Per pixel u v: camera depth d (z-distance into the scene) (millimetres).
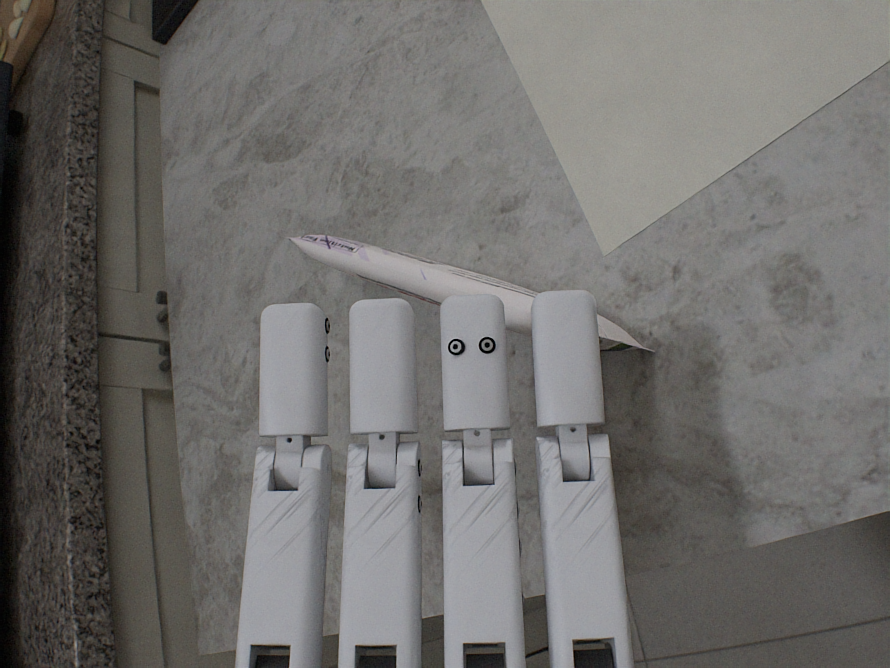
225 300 396
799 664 785
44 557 494
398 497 137
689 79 215
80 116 602
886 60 174
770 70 197
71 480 480
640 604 939
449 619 126
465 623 125
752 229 196
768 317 190
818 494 175
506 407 144
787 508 180
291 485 144
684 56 217
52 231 574
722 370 197
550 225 246
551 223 246
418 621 129
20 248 646
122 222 624
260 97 401
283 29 395
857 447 170
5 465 594
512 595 127
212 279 411
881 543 745
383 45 326
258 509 138
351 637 125
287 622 126
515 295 201
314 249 269
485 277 223
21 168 693
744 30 203
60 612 460
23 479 550
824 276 181
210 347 402
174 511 564
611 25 238
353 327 148
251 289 378
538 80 258
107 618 460
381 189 313
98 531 480
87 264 555
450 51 293
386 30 327
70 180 571
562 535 131
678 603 903
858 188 177
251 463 357
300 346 147
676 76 218
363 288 312
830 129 183
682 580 904
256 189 389
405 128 307
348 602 128
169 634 519
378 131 320
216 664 536
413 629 126
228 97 430
